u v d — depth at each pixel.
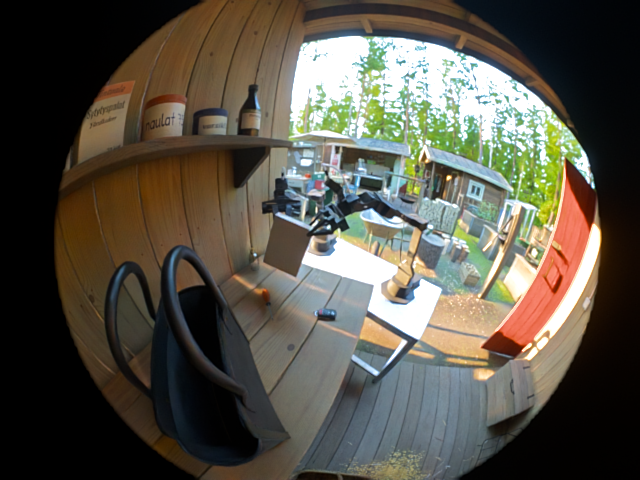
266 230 0.804
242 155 0.480
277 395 0.274
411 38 0.427
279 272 0.704
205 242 0.486
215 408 0.192
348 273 1.033
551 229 1.804
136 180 0.208
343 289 0.650
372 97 19.004
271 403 0.252
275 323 0.475
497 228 3.648
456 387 0.741
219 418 0.171
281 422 0.211
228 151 0.465
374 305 0.806
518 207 1.121
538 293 0.569
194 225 0.430
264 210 0.629
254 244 0.744
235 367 0.175
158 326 0.154
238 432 0.154
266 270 0.705
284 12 0.214
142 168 0.214
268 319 0.488
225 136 0.270
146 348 0.235
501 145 8.887
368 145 6.753
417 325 0.684
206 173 0.418
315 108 21.031
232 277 0.631
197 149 0.282
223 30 0.139
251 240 0.718
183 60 0.133
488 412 0.350
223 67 0.263
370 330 1.388
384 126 13.681
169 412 0.060
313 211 3.897
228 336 0.218
